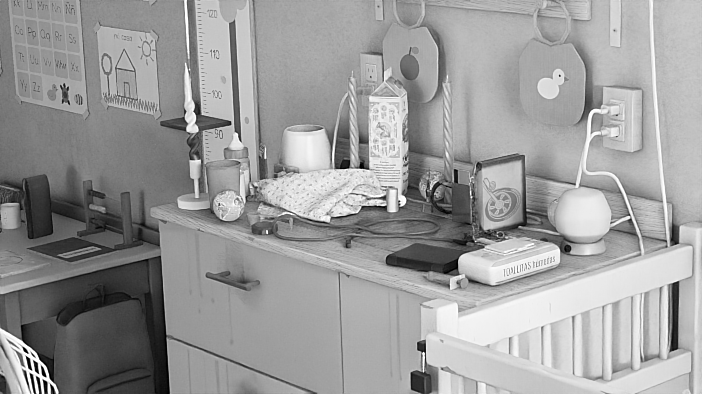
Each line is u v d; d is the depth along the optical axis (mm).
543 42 3077
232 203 3173
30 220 4398
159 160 4248
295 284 3029
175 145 4177
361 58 3502
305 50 3694
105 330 4073
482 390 2573
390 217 3189
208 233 3222
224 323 3236
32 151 4766
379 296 2846
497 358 2328
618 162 3036
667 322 2864
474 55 3278
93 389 4043
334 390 2997
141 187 4340
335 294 2941
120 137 4376
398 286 2777
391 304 2824
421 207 3265
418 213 3213
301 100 3739
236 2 3849
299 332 3048
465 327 2514
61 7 4484
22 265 4121
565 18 3072
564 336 2800
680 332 2930
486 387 2366
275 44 3776
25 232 4482
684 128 2903
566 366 2817
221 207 3174
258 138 3884
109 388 4062
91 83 4440
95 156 4495
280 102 3802
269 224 3110
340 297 2938
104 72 4374
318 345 3009
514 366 2302
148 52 4190
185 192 4181
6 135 4872
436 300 2497
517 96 3207
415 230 3085
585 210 2848
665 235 2947
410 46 3366
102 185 4494
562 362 2808
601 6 2999
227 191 3189
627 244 2941
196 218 3239
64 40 4504
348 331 2932
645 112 2965
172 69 4124
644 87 2956
